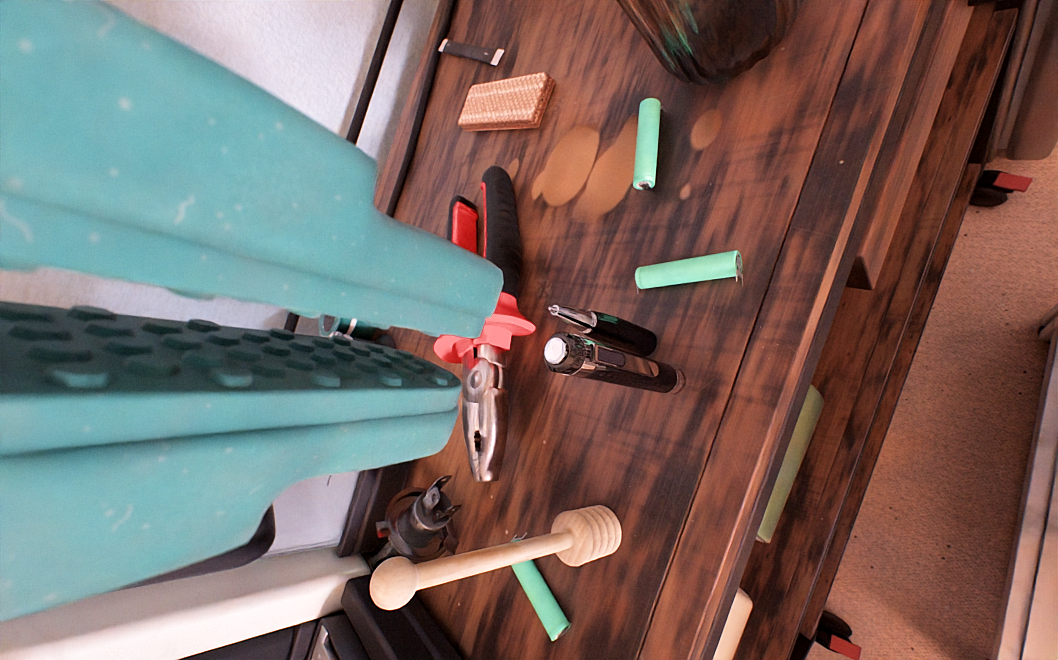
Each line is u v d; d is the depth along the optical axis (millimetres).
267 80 384
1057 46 499
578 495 200
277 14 377
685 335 181
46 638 166
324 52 409
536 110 272
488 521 235
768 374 157
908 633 702
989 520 669
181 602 199
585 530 165
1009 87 574
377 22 434
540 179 266
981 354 714
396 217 393
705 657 167
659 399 183
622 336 168
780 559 459
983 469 685
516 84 289
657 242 200
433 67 398
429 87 397
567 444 210
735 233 176
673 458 173
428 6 464
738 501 154
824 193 157
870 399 436
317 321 466
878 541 750
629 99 231
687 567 161
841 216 152
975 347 721
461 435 265
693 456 168
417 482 285
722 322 172
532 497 218
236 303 410
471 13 379
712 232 183
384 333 361
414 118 395
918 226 440
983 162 660
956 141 434
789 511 462
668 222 199
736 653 467
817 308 155
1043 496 553
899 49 151
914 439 747
